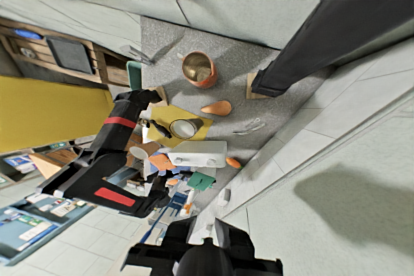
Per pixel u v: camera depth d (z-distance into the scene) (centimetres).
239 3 18.1
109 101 141.0
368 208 11.9
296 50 9.6
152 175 46.5
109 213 172.2
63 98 103.4
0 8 57.7
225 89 34.6
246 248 11.1
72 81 141.7
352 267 11.0
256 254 22.2
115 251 136.9
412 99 13.1
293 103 32.9
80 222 153.5
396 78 14.9
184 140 50.5
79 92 112.1
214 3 19.4
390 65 16.4
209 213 67.4
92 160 20.5
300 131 27.6
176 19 26.6
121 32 44.2
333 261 12.4
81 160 20.6
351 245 11.8
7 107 79.7
